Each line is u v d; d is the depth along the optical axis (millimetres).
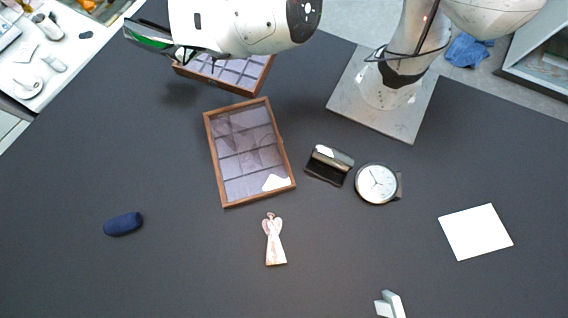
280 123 686
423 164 637
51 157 668
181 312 538
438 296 537
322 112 694
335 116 689
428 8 444
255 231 591
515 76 1621
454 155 643
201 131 683
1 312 546
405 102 668
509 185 613
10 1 936
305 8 263
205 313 536
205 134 680
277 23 259
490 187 613
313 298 541
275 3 248
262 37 281
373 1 1938
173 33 315
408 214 596
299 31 270
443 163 636
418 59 502
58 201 627
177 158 658
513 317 521
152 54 777
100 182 641
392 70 556
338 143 662
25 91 816
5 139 772
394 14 1888
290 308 536
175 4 302
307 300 540
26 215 617
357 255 568
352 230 586
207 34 329
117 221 559
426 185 618
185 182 635
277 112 697
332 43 775
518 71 1564
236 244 582
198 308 540
